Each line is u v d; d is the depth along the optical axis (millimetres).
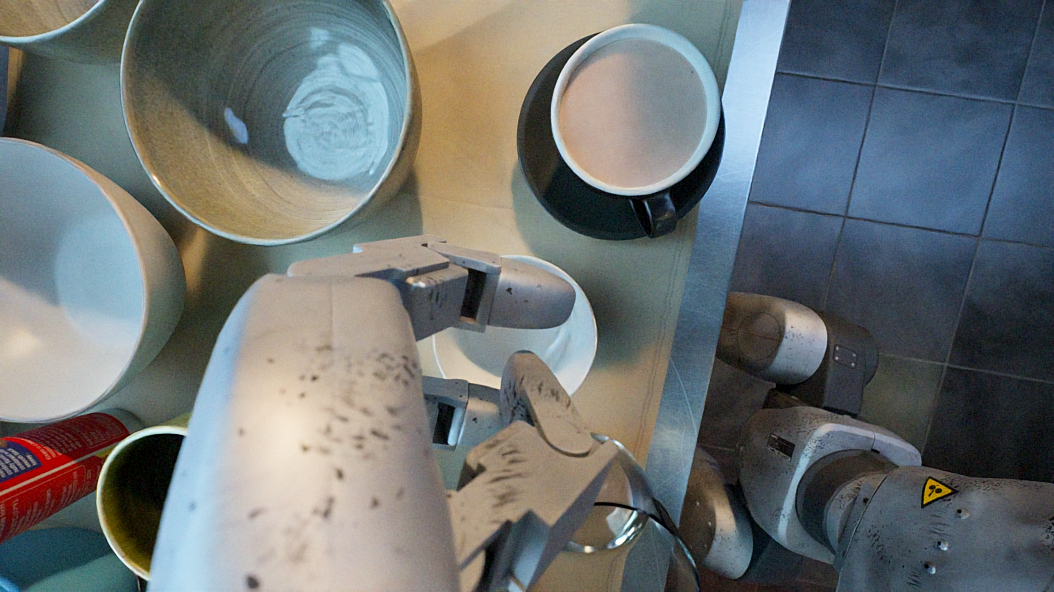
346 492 54
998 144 1007
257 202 239
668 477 264
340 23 229
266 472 52
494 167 255
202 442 54
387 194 203
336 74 246
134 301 271
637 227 235
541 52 247
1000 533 200
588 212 241
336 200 249
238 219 219
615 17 242
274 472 52
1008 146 1006
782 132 1041
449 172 257
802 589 1138
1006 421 1061
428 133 256
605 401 262
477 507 80
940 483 238
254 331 67
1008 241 1024
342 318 76
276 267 271
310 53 242
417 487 60
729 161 245
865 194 1039
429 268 117
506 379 137
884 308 1059
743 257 1074
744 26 238
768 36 238
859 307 1064
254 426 54
